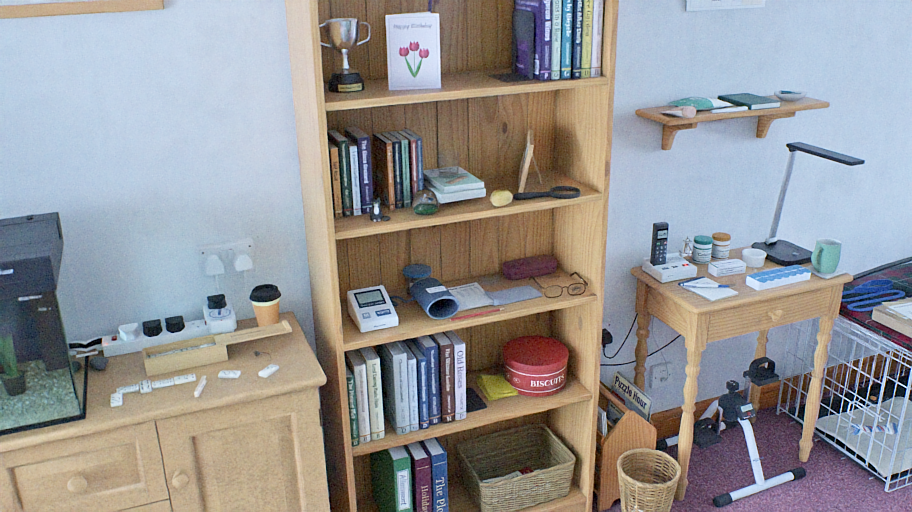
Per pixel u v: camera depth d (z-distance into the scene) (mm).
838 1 2643
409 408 2216
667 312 2551
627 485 2445
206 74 1989
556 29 1994
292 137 2122
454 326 2144
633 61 2429
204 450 1880
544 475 2644
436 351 2186
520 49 2099
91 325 2089
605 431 2539
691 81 2531
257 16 1988
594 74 2077
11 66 1824
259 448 1929
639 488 2412
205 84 1996
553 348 2451
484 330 2515
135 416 1768
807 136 2788
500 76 2102
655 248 2557
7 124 1861
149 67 1935
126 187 2007
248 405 1879
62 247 1860
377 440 2201
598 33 2041
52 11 1801
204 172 2067
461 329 2482
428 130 2223
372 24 2068
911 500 2623
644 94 2483
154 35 1915
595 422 2445
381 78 2119
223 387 1873
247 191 2125
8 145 1876
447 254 2376
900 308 2606
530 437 2733
